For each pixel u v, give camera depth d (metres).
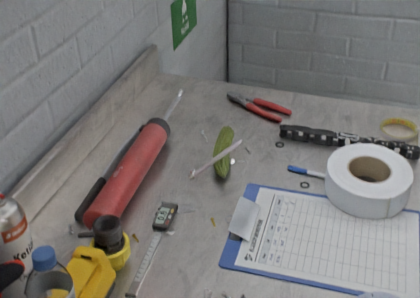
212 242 1.034
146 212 1.103
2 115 1.002
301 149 1.256
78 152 1.212
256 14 2.094
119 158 1.232
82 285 0.878
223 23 2.128
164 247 1.027
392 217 1.073
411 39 1.964
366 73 2.083
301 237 1.035
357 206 1.059
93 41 1.250
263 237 1.037
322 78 2.150
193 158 1.239
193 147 1.271
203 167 1.167
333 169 1.098
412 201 1.113
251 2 2.075
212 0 1.964
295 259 0.993
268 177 1.180
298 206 1.102
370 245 1.017
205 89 1.476
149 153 1.181
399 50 1.998
